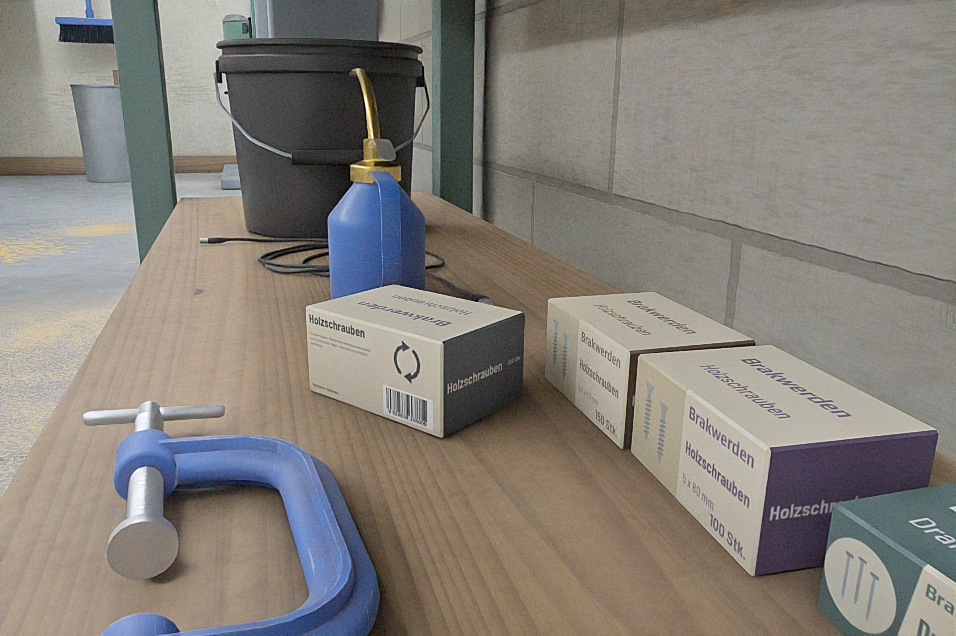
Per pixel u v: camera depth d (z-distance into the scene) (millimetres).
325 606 215
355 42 806
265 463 309
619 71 844
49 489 316
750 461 260
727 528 276
